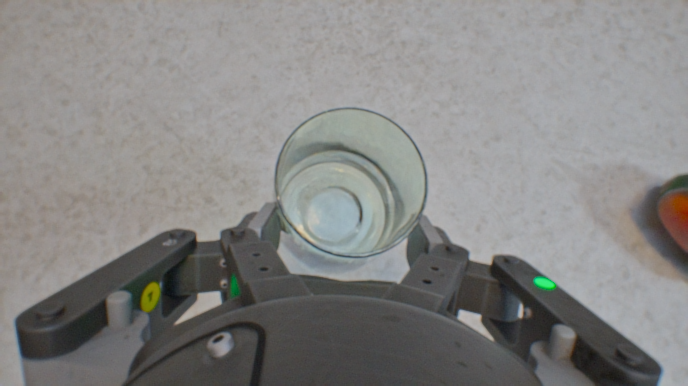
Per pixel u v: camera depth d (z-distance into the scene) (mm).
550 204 330
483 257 323
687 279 308
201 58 391
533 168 339
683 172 329
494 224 329
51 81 396
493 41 374
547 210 329
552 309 102
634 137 340
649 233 319
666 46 360
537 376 80
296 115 368
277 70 382
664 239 317
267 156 359
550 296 109
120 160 368
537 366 91
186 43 397
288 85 376
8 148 380
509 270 123
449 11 386
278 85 377
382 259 328
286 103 372
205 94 380
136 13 411
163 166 363
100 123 380
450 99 361
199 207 351
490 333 130
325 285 106
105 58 399
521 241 324
